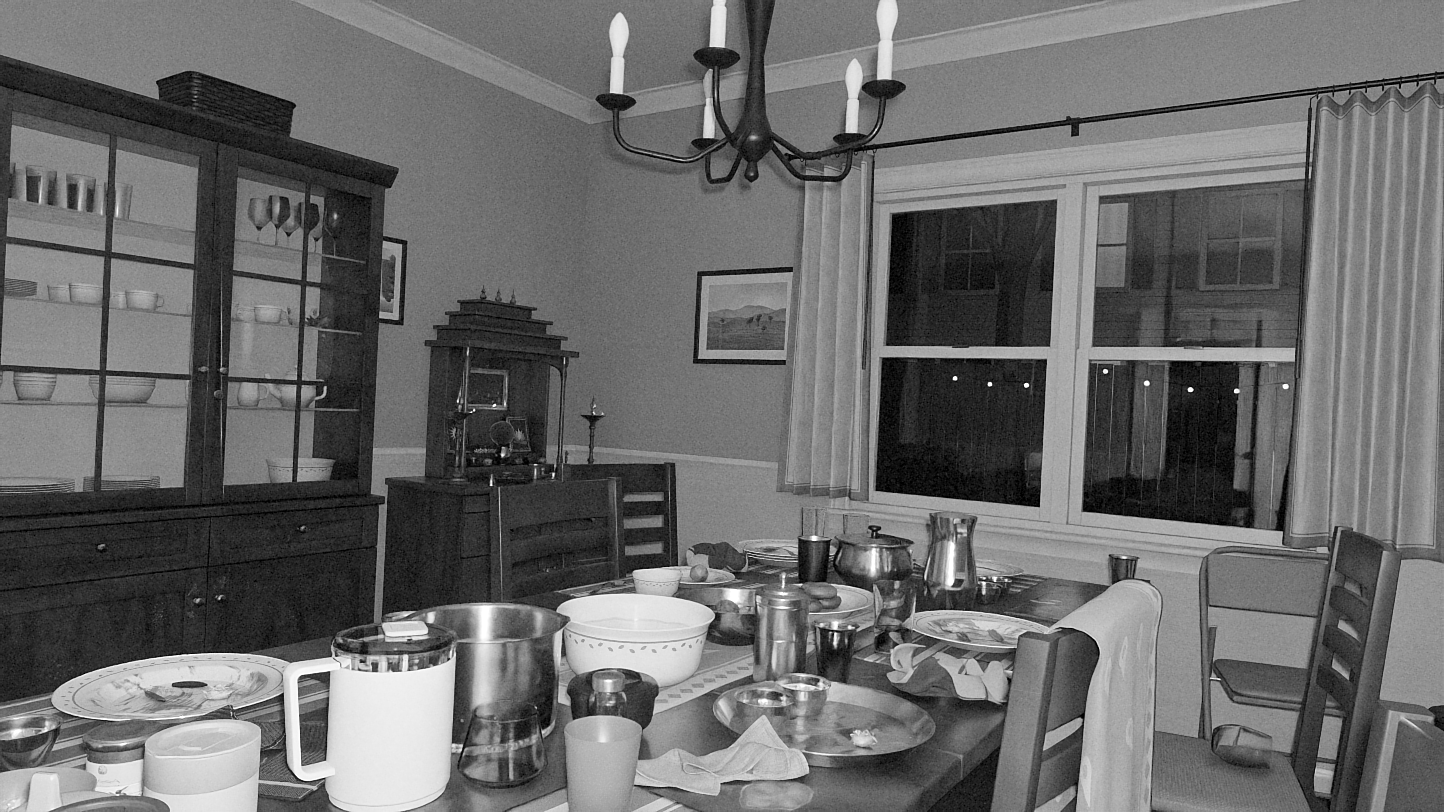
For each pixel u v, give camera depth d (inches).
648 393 179.64
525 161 175.55
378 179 131.36
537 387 175.21
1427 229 109.17
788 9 139.31
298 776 34.27
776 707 44.50
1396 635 113.48
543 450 173.93
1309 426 114.21
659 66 165.52
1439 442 108.54
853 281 152.11
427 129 156.61
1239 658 122.78
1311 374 114.01
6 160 94.75
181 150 108.92
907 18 140.48
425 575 145.50
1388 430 112.06
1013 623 68.54
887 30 57.07
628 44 155.98
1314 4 119.87
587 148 189.69
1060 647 33.77
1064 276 137.51
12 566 95.55
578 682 44.25
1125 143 131.45
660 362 178.18
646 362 180.10
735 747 41.11
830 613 67.85
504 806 36.00
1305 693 78.74
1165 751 77.77
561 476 108.40
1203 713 107.02
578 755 33.90
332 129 141.99
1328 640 76.62
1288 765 76.39
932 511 148.02
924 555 147.54
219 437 114.00
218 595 113.04
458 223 162.89
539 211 179.13
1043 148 138.69
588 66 167.20
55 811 24.35
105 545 101.66
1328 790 116.52
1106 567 132.01
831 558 94.12
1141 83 131.28
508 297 173.38
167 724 42.70
